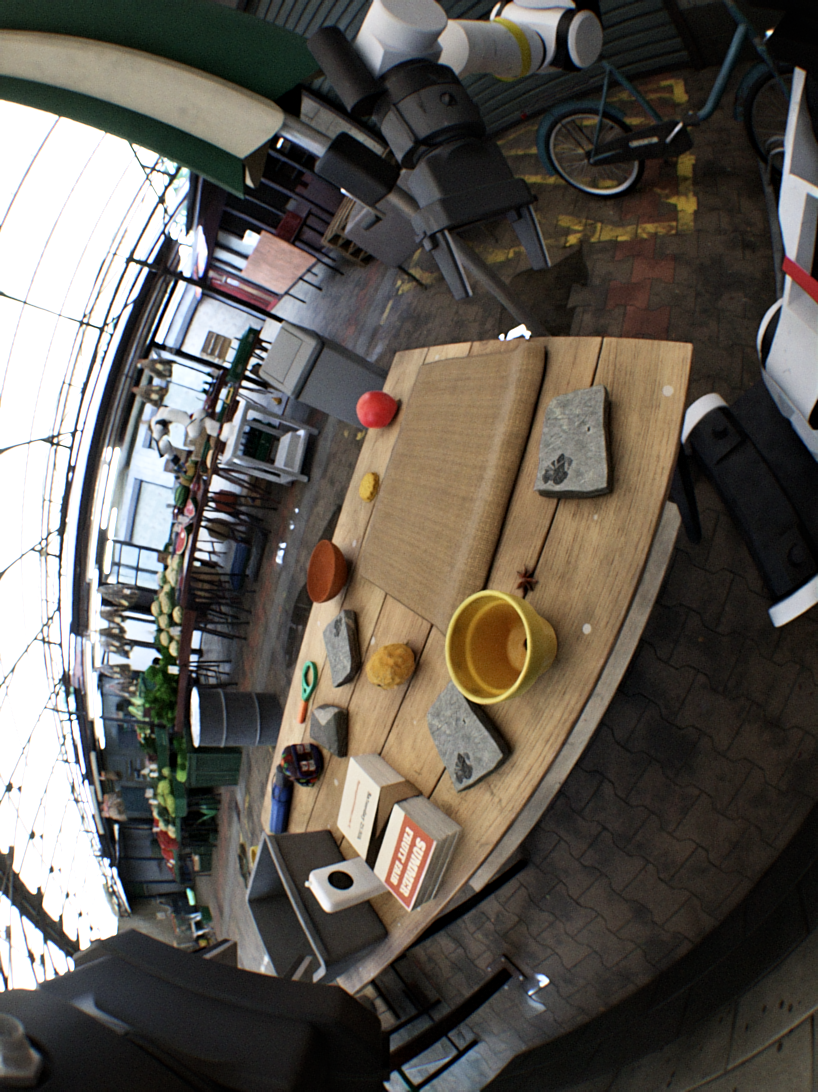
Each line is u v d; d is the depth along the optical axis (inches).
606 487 12.69
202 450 134.31
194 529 121.05
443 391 22.94
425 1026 35.57
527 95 55.14
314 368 71.93
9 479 78.93
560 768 31.13
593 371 14.75
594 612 13.15
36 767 105.07
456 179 8.05
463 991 34.85
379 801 17.48
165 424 93.72
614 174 42.60
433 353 25.05
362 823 18.20
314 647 30.59
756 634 24.59
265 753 114.29
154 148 9.89
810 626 19.51
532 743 13.88
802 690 18.77
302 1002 2.12
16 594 95.17
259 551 144.22
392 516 24.66
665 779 28.46
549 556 15.33
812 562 16.65
